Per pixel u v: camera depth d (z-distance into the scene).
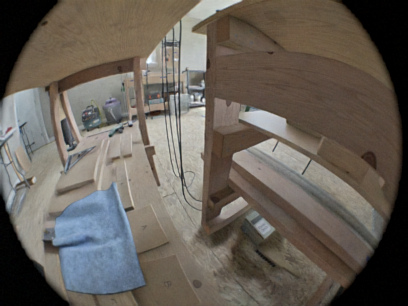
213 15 0.163
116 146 0.598
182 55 2.418
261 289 0.239
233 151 0.306
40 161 0.815
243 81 0.177
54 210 0.186
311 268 0.227
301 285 0.170
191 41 2.323
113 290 0.087
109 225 0.244
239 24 0.157
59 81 0.345
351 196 0.490
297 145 0.198
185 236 0.516
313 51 0.171
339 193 0.582
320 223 0.187
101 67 0.495
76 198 0.270
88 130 1.755
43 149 1.130
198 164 1.038
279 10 0.082
